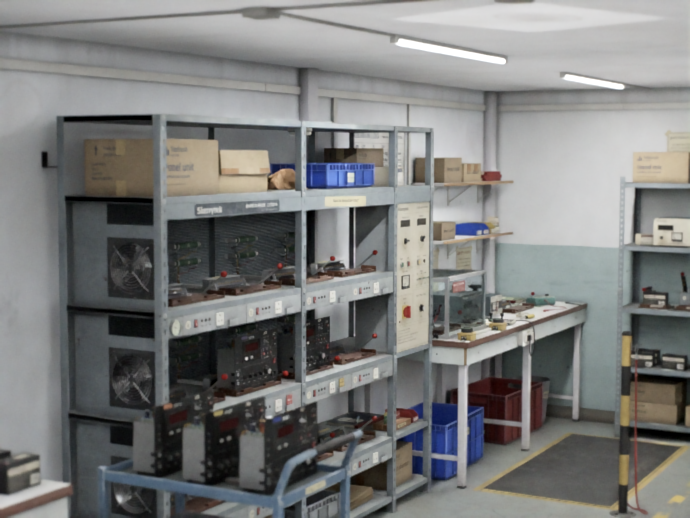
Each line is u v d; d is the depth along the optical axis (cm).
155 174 455.6
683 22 422.6
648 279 833.6
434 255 807.6
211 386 515.7
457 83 781.5
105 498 400.9
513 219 877.7
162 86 546.7
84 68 498.6
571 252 858.6
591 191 848.6
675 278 824.7
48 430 491.3
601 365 853.9
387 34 461.9
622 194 797.8
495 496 668.3
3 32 460.4
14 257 470.6
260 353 535.4
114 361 477.2
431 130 659.3
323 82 671.4
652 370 796.7
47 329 488.4
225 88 589.7
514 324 745.5
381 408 749.7
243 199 504.0
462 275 694.9
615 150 838.3
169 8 387.5
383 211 631.9
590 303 854.6
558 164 858.7
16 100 468.0
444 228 769.7
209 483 387.8
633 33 461.1
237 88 595.8
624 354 626.9
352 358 606.9
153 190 464.4
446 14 402.1
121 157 470.3
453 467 709.1
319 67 644.2
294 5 379.2
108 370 479.0
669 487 686.8
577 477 706.3
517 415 802.4
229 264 584.1
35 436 484.9
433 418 763.9
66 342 482.5
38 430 486.2
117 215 510.0
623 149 835.6
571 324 830.7
